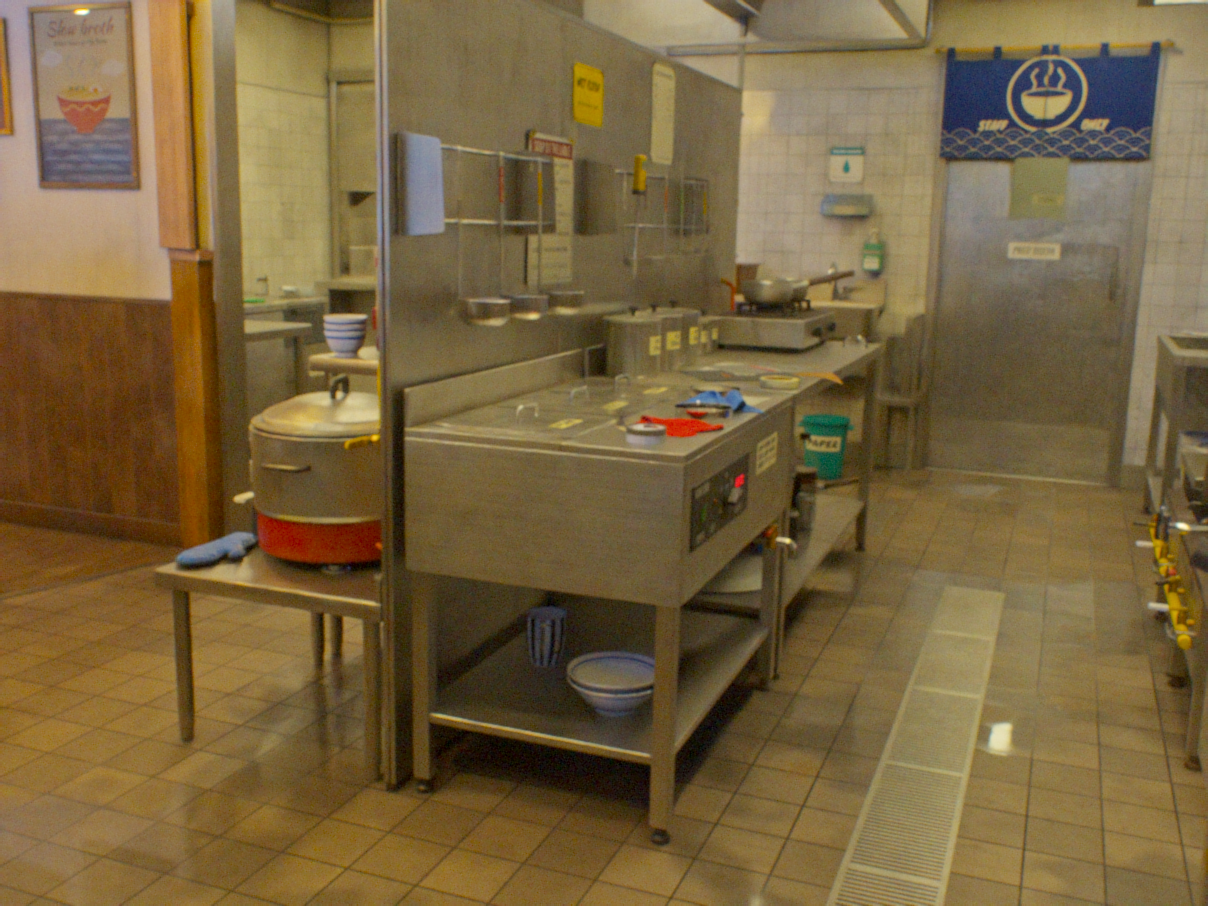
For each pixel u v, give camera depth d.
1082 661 3.449
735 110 4.562
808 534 4.024
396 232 2.364
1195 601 2.816
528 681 2.714
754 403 2.854
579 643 2.968
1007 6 5.684
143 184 4.197
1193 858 2.366
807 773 2.697
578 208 3.214
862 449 4.506
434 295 2.528
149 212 4.208
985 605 3.945
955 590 4.106
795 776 2.681
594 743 2.397
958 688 3.222
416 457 2.418
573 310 2.744
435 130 2.471
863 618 3.787
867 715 3.029
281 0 6.599
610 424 2.515
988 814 2.526
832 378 3.441
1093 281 5.802
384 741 2.549
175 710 2.961
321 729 2.870
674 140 3.915
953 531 4.920
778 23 4.563
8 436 4.633
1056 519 5.170
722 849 2.359
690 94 4.030
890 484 5.809
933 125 5.891
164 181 4.091
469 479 2.381
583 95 3.171
